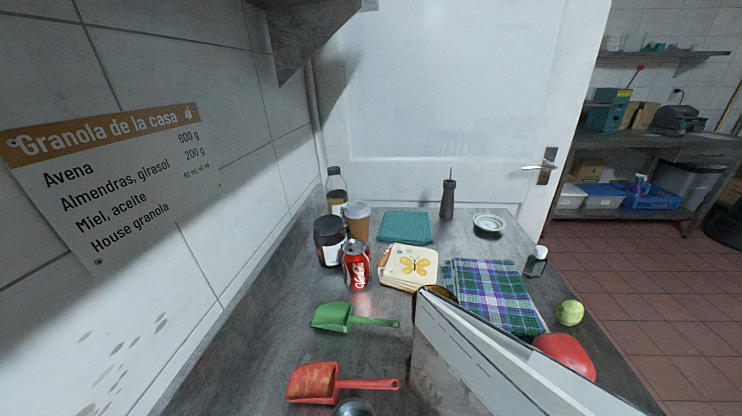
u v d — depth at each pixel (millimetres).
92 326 203
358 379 330
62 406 176
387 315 455
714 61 1620
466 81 728
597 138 1512
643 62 1715
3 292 149
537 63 667
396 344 400
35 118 167
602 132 1625
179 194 302
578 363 280
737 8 1450
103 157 214
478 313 425
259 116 493
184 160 309
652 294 1300
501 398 167
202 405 300
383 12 680
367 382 324
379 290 513
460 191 893
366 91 798
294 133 666
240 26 419
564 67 647
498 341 197
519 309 423
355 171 933
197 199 332
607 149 2068
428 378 271
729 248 1552
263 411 318
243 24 428
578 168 2046
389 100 798
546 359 168
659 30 1602
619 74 1783
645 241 1724
